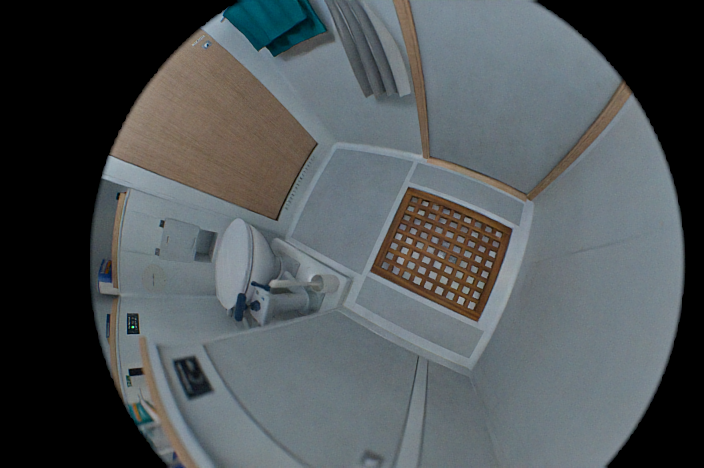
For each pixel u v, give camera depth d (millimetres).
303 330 487
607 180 162
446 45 208
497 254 715
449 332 736
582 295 237
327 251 935
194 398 93
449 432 271
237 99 325
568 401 137
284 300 595
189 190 352
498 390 398
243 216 674
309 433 178
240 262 500
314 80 457
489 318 695
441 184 812
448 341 732
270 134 586
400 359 582
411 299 797
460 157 719
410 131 678
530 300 483
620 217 130
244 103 367
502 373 436
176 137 183
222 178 481
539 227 569
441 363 663
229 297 510
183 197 336
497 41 123
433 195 819
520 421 225
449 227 786
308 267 854
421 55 274
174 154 214
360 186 926
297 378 292
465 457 191
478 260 775
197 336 369
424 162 847
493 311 694
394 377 455
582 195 286
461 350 711
